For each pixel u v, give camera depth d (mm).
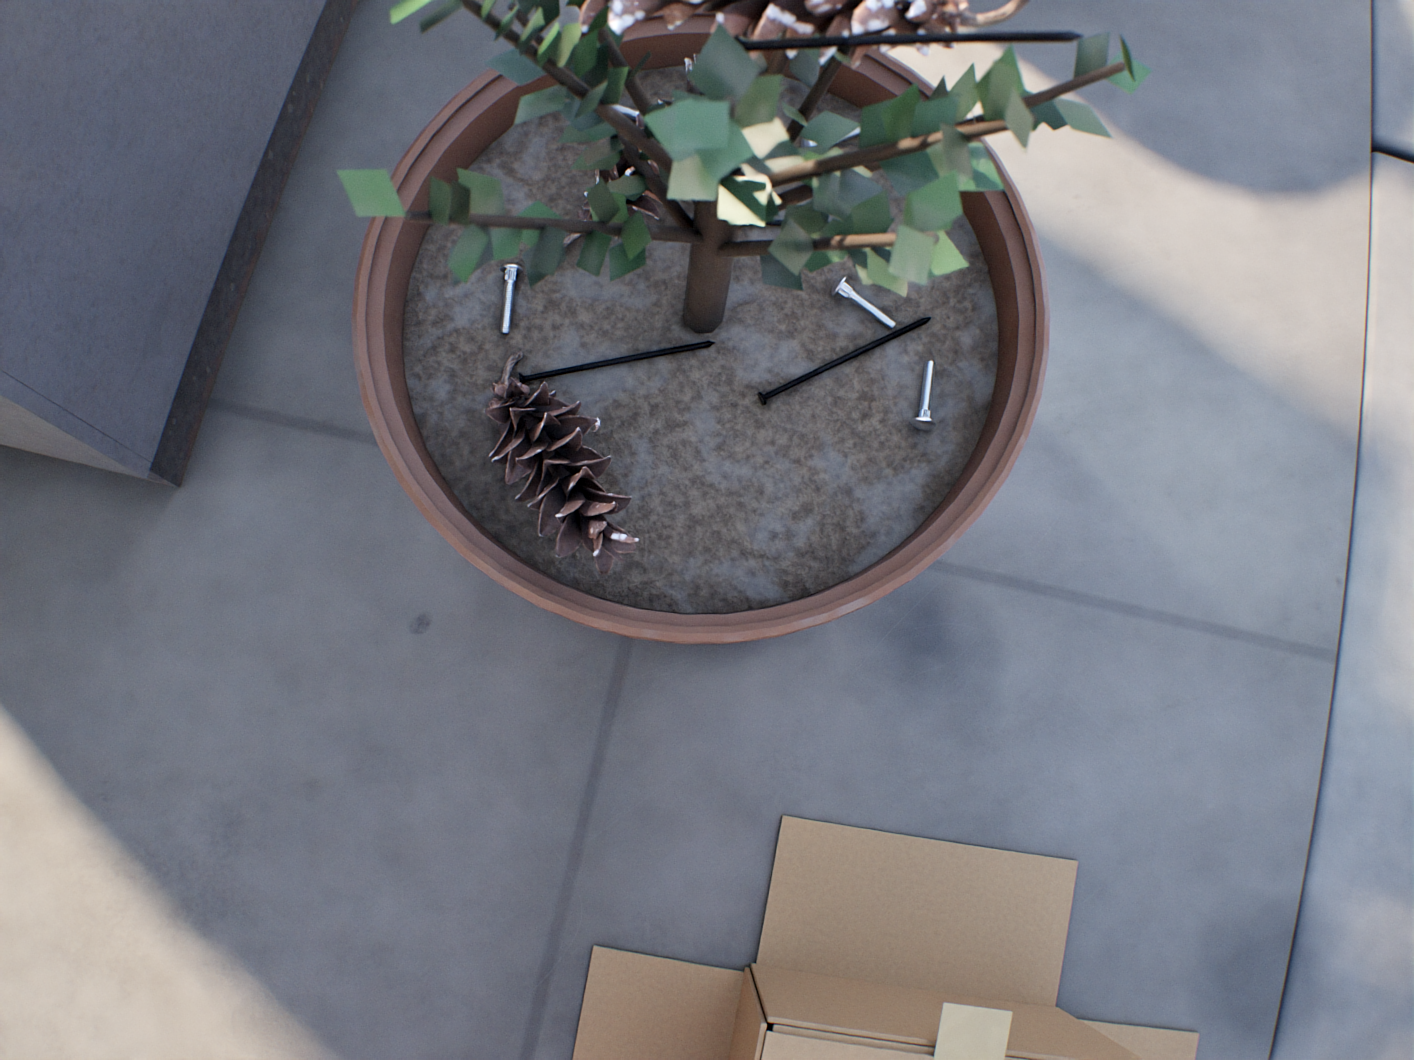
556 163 711
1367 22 1083
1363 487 979
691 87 624
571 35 418
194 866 913
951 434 675
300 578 962
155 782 927
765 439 674
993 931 900
